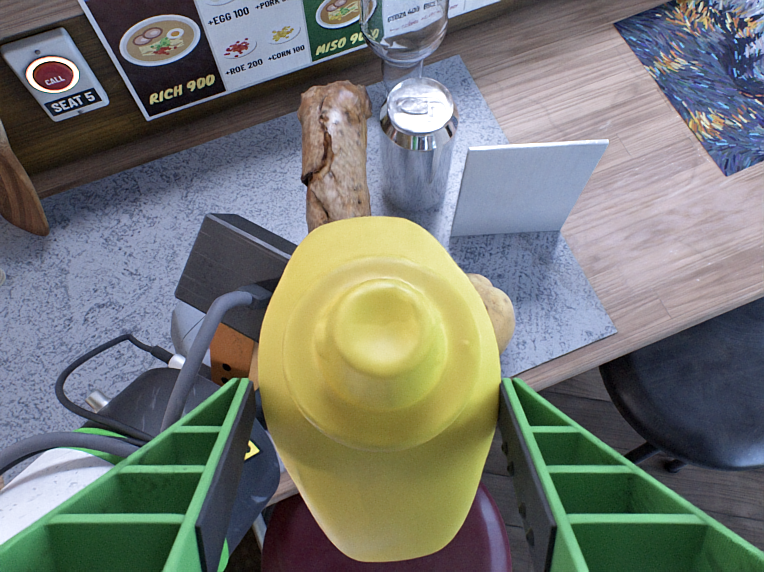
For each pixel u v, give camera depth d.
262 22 0.583
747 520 1.371
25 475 0.285
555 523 0.108
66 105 0.569
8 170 0.578
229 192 0.638
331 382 0.125
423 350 0.109
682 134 0.656
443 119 0.518
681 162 0.645
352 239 0.163
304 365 0.128
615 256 0.610
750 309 0.892
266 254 0.306
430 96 0.526
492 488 1.401
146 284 0.605
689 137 0.655
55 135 0.615
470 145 0.653
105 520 0.108
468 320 0.131
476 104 0.670
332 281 0.133
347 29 0.632
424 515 0.150
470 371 0.129
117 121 0.630
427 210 0.628
